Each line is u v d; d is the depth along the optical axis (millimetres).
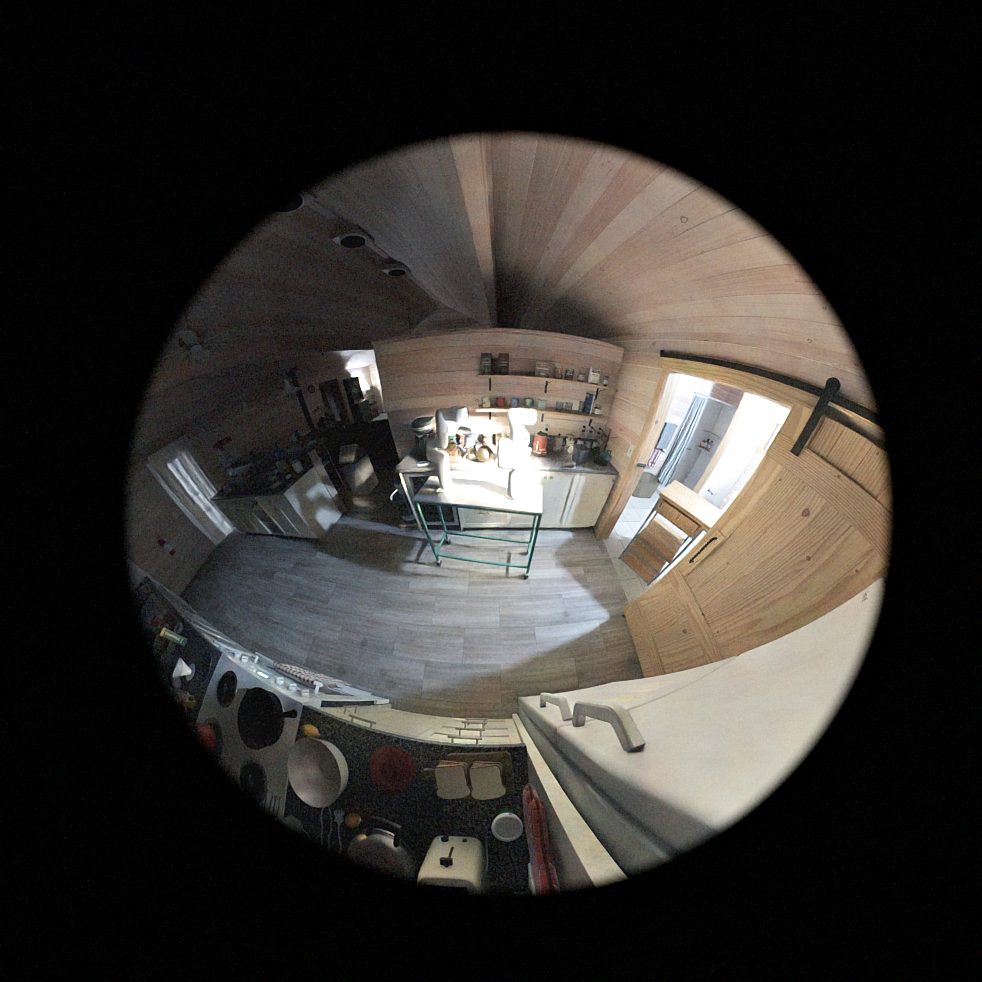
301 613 1320
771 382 357
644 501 2949
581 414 1766
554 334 1376
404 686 1085
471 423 1420
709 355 638
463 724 768
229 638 760
